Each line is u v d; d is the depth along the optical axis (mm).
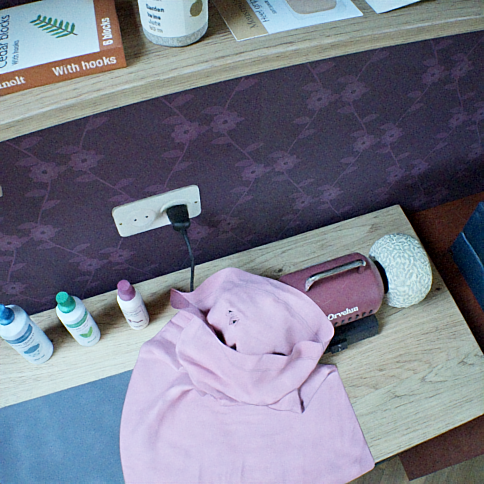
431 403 847
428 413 839
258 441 818
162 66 437
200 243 967
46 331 917
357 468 793
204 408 841
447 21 478
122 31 464
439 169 1038
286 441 818
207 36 458
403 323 923
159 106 654
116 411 841
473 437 1116
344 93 750
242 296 784
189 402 847
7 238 762
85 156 681
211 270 981
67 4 451
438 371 876
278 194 918
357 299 806
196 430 823
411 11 482
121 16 477
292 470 794
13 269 833
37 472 786
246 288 797
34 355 846
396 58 719
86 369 882
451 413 837
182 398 847
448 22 479
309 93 726
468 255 1031
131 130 672
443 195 1146
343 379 872
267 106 721
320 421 834
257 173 846
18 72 408
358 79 733
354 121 814
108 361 890
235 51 446
